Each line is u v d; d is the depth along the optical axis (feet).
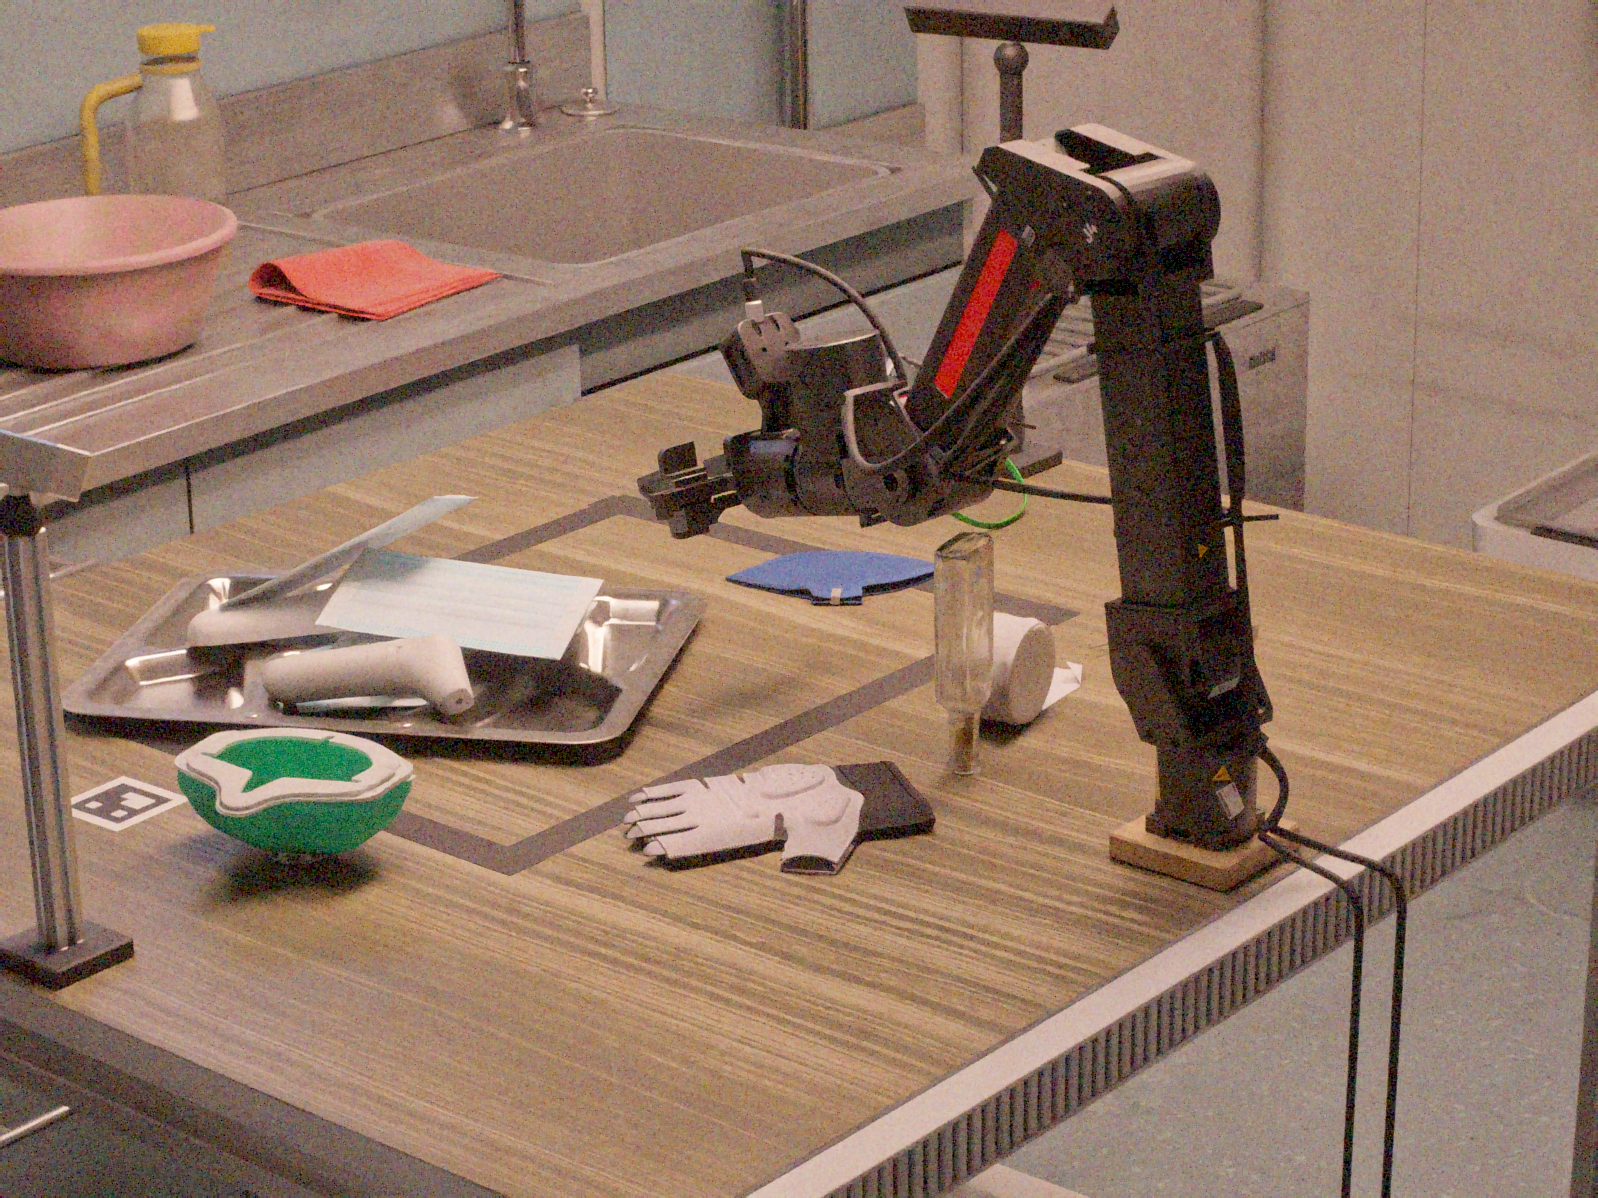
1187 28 15.744
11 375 10.601
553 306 11.113
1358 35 15.932
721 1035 6.582
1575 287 15.612
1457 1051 12.829
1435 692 8.052
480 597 8.214
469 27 13.368
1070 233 6.892
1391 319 16.271
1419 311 16.163
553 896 7.163
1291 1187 11.959
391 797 7.228
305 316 11.133
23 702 6.734
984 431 7.198
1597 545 14.178
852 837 7.321
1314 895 7.096
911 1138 6.222
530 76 13.311
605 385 11.751
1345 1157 7.214
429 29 13.211
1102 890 7.122
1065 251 6.914
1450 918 13.861
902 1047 6.519
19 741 6.771
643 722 8.005
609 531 9.217
